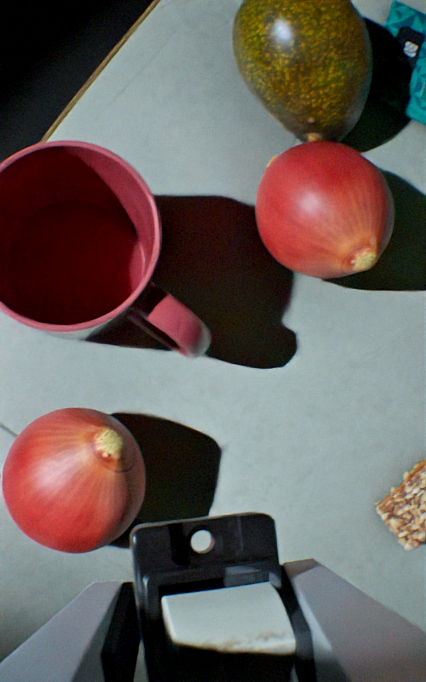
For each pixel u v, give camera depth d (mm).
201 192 383
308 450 382
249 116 390
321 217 319
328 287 389
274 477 378
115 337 371
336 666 70
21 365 364
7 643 351
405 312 395
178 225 380
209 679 90
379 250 323
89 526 296
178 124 384
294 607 98
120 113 380
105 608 100
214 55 390
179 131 384
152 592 101
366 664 65
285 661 92
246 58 340
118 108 380
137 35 384
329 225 319
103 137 378
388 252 396
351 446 385
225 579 114
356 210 317
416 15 398
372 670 63
